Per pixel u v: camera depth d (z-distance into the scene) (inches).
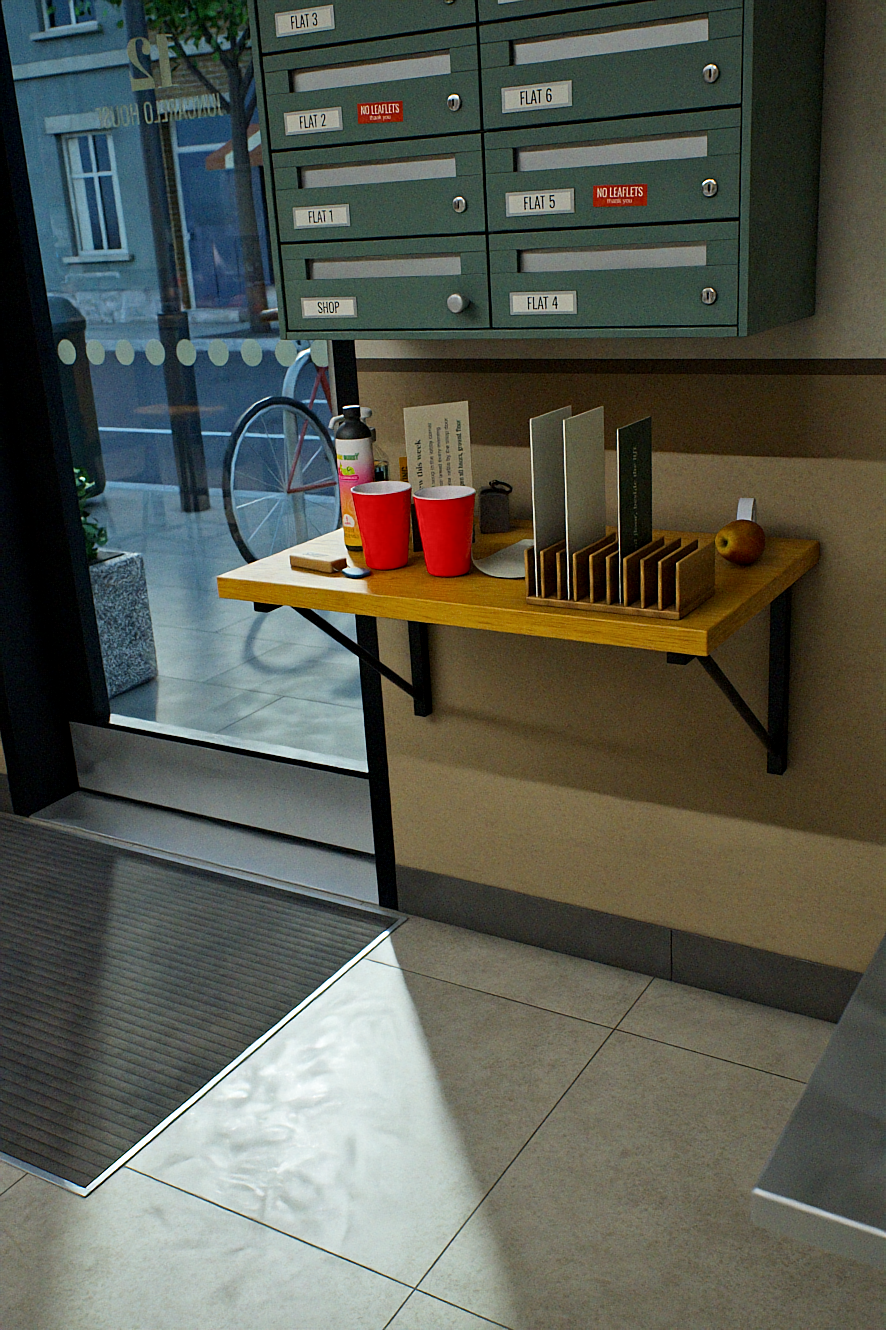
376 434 86.51
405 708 92.30
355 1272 65.10
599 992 86.82
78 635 116.17
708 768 81.40
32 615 115.95
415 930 95.69
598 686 83.66
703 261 61.71
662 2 58.77
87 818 117.01
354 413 75.00
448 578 70.22
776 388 72.09
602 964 89.99
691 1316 61.42
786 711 77.05
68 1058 83.11
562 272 65.01
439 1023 84.53
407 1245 66.58
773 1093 76.14
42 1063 82.79
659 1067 78.98
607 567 61.82
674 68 59.35
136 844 111.89
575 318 65.39
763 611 76.41
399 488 73.38
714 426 74.54
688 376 74.43
